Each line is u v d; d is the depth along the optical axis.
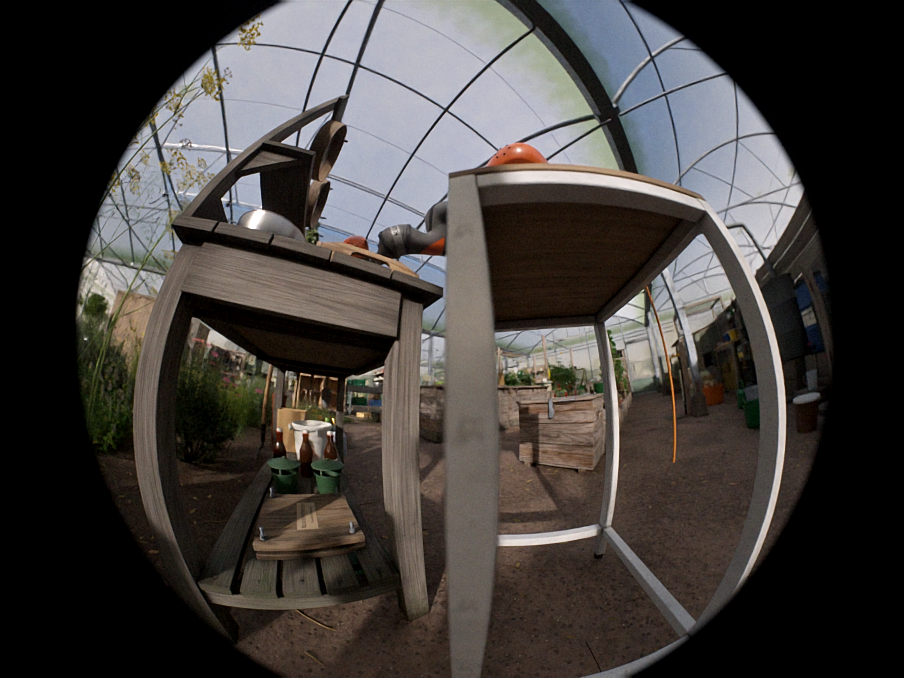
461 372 0.103
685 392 1.353
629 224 0.184
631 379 5.622
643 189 0.114
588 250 0.253
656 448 0.875
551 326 0.516
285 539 0.169
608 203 0.143
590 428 0.965
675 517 0.244
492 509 0.078
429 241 0.707
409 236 0.672
